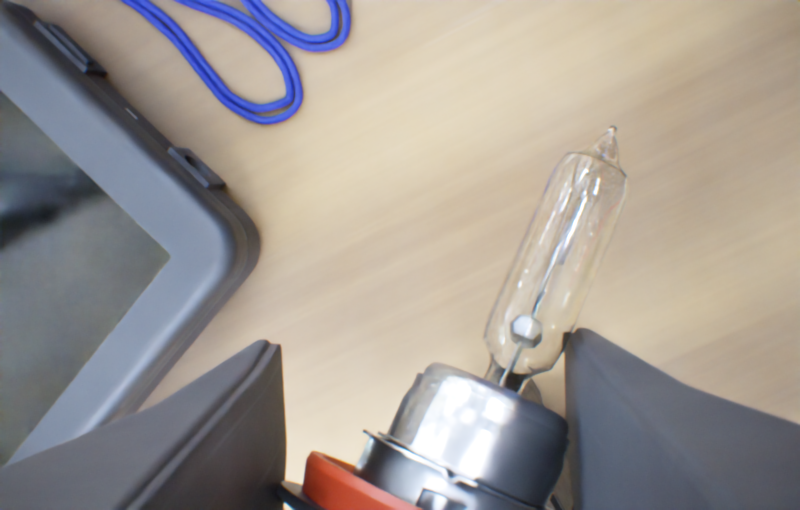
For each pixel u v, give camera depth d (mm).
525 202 212
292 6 219
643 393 95
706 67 204
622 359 107
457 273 216
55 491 76
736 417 86
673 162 206
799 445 79
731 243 205
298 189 221
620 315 210
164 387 230
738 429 83
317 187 220
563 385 213
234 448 99
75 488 76
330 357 222
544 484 112
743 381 206
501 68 211
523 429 110
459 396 111
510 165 212
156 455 83
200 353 228
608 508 101
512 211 213
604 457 101
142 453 84
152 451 84
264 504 111
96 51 228
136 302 211
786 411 205
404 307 218
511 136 212
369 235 219
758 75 202
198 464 88
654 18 205
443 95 214
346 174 219
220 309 223
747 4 201
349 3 217
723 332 206
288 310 223
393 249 218
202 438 89
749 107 203
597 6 207
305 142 220
